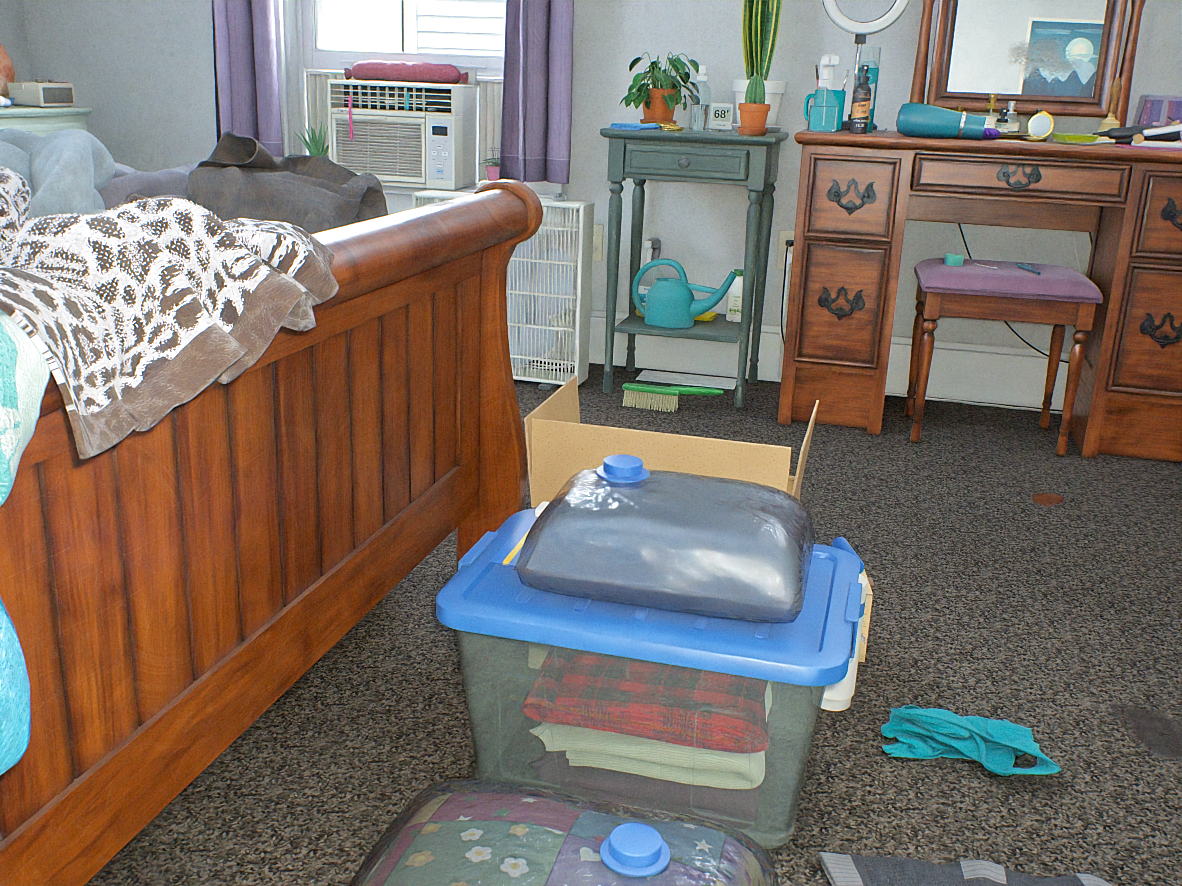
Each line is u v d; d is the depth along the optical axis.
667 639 1.296
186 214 0.978
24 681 0.663
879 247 2.897
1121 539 2.401
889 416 3.224
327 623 1.477
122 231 0.880
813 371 3.095
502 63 3.568
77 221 0.878
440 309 1.747
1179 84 3.056
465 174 3.619
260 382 1.265
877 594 2.097
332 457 1.455
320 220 1.515
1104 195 2.735
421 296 1.650
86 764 1.048
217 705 1.240
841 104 2.970
